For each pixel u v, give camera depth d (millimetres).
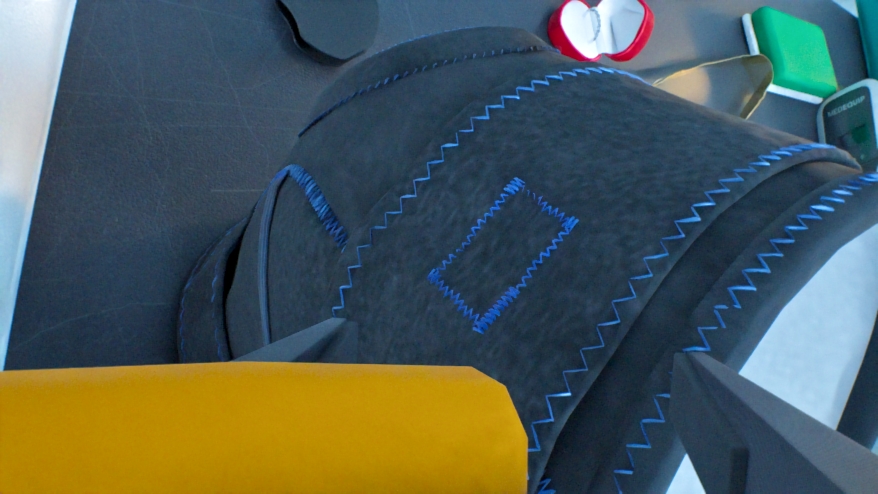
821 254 133
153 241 330
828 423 238
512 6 517
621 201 151
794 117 715
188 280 331
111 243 320
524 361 138
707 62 649
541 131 174
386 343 164
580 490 130
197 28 371
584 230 149
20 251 257
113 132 333
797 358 241
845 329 228
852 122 702
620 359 133
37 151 268
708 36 661
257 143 373
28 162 255
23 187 251
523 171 167
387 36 443
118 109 337
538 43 224
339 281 179
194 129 356
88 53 336
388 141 194
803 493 69
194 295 289
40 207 307
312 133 226
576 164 164
